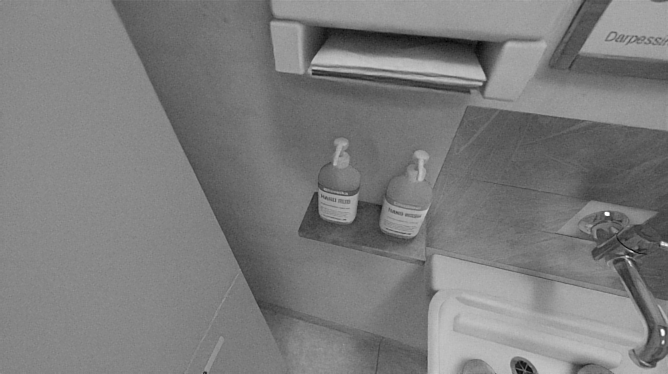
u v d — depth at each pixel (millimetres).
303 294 1118
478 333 632
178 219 317
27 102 166
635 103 347
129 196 248
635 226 414
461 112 414
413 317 988
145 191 264
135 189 252
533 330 600
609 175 419
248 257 1004
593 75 338
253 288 1230
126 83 224
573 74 343
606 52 314
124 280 260
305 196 660
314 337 1301
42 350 201
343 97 449
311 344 1280
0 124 156
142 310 290
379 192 583
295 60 313
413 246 531
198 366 427
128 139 236
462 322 625
